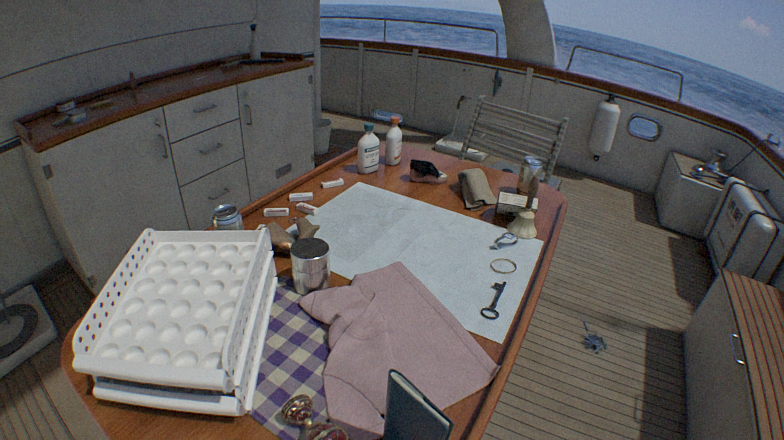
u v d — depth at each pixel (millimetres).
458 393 555
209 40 2159
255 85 1994
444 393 555
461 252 878
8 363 1119
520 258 865
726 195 1928
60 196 1216
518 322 693
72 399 1114
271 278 746
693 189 2217
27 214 1457
